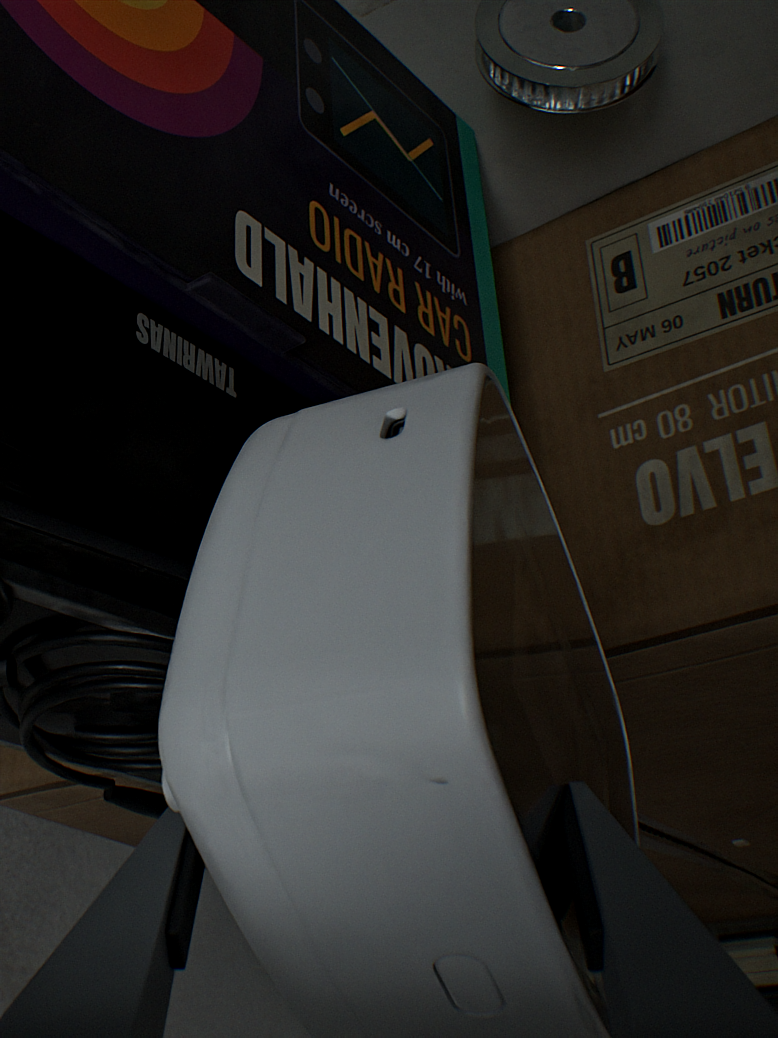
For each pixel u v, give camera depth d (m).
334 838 0.159
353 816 0.157
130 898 0.169
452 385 0.200
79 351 0.354
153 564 0.418
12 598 0.411
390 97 0.534
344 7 0.536
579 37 0.482
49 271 0.350
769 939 0.937
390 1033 0.176
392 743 0.153
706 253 0.561
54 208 0.350
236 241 0.405
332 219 0.457
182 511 0.402
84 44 0.385
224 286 0.375
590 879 0.163
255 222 0.418
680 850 0.759
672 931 0.148
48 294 0.346
